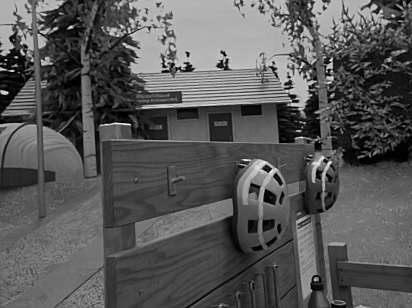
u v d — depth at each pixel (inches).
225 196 41.19
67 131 625.64
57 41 647.73
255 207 39.94
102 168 29.60
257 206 39.94
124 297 27.37
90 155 460.66
